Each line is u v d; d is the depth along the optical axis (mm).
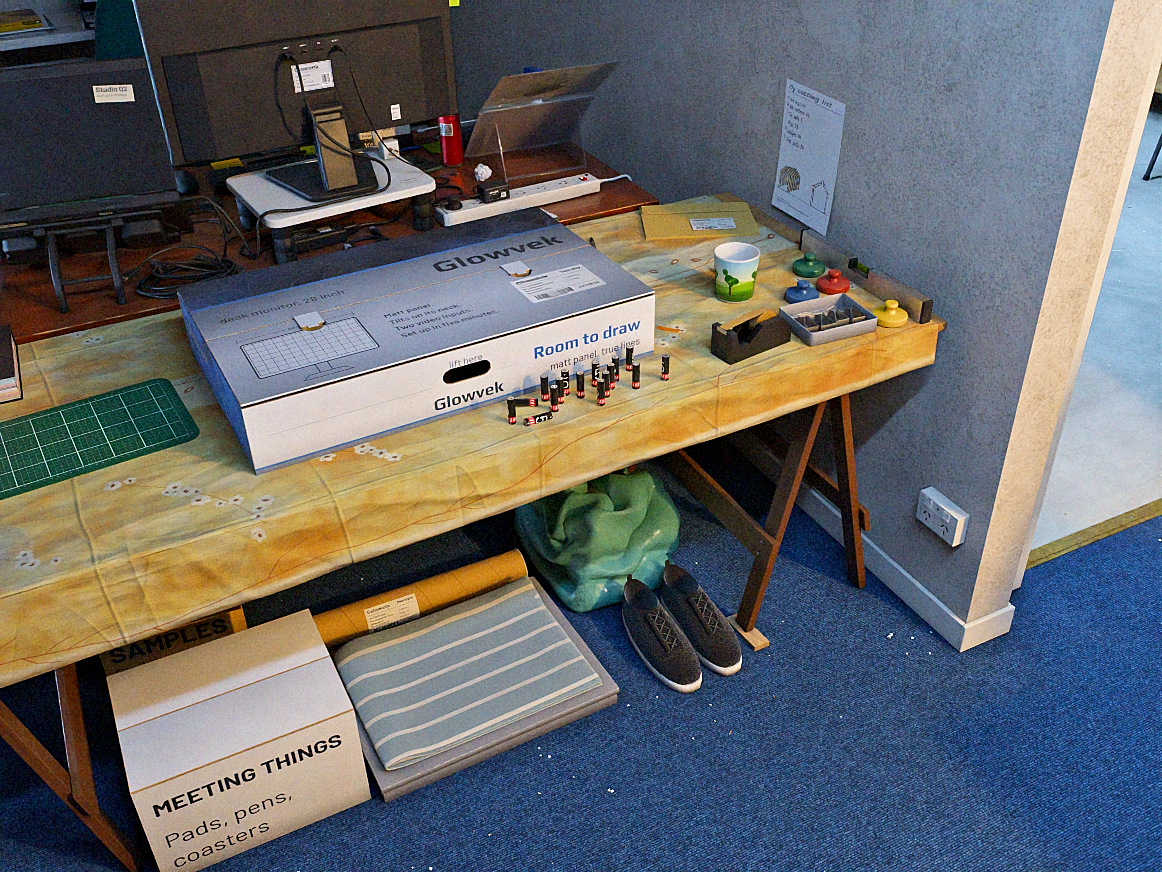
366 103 2421
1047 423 2141
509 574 2576
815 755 2184
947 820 2052
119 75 2081
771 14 2432
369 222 2531
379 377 1772
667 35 2851
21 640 1565
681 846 2018
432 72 2469
